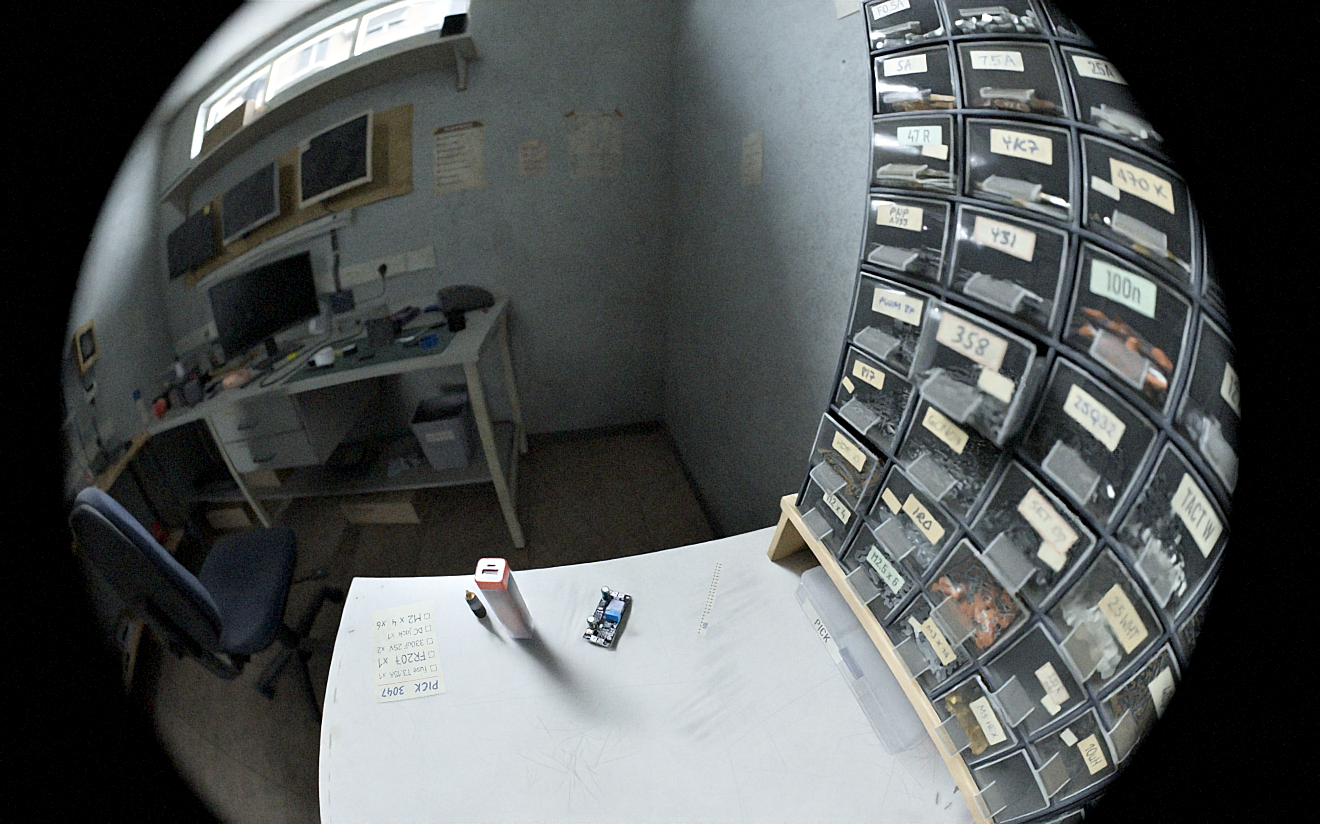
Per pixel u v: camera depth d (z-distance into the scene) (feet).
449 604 0.961
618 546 4.193
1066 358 0.292
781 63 1.597
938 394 0.495
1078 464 0.252
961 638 0.411
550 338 5.087
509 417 5.585
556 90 3.181
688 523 4.537
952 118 0.294
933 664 0.479
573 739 0.652
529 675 0.799
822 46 1.188
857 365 0.698
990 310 0.363
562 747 0.629
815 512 0.955
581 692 0.772
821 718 0.671
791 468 2.667
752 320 2.969
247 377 2.444
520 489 4.993
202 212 1.583
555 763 0.588
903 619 0.627
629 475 5.358
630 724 0.699
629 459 5.685
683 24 2.625
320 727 1.496
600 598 1.042
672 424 5.809
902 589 0.633
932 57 0.257
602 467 5.496
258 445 2.419
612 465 5.544
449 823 0.373
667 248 4.775
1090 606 0.193
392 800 0.371
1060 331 0.249
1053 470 0.294
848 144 1.430
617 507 4.767
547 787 0.527
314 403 2.763
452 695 0.703
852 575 0.758
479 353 2.727
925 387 0.522
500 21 2.290
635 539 4.296
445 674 0.754
